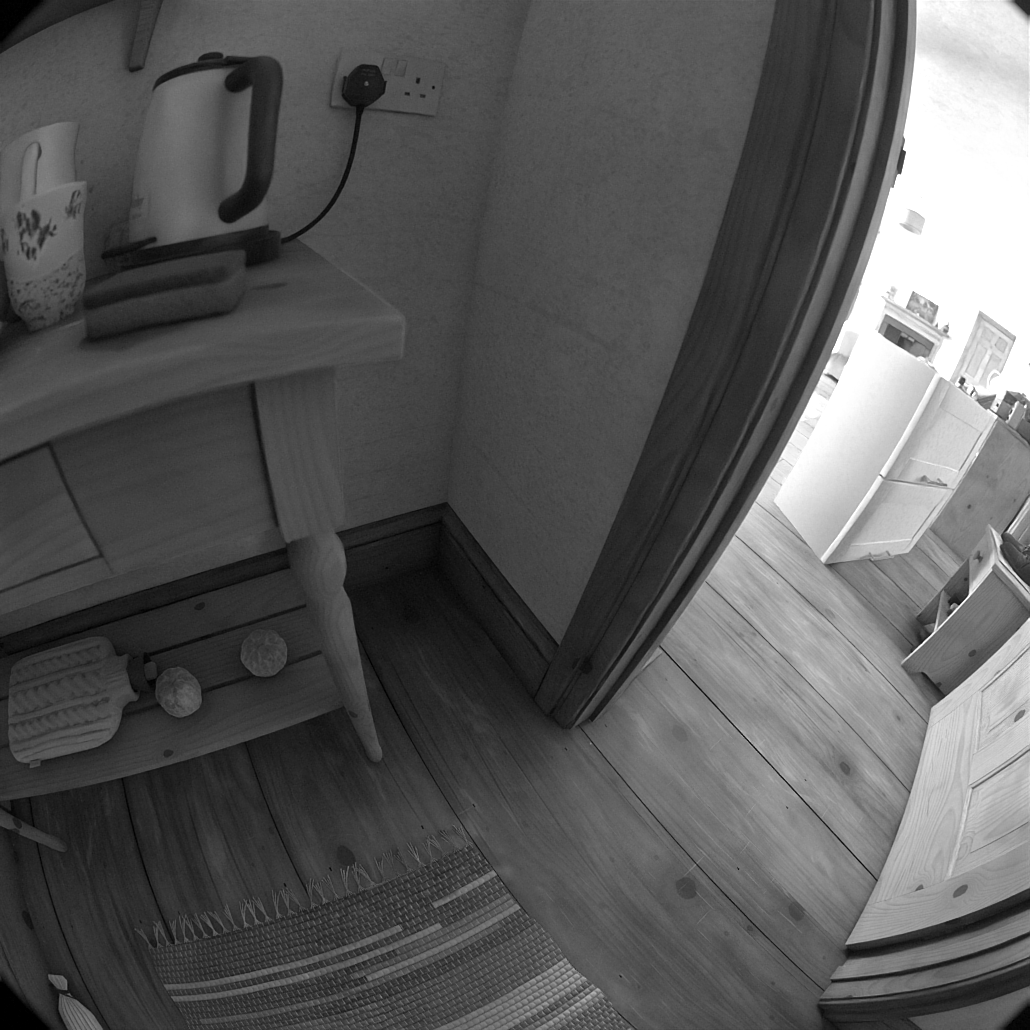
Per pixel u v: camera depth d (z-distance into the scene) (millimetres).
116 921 220
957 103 715
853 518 1162
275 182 365
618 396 460
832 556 1260
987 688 605
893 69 121
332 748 621
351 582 862
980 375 3799
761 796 659
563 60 337
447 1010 314
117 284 128
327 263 283
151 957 205
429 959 381
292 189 385
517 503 687
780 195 232
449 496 899
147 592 572
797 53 150
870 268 4793
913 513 1264
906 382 930
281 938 342
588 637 584
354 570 846
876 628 1080
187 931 282
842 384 1180
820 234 227
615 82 306
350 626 363
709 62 223
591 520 552
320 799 547
